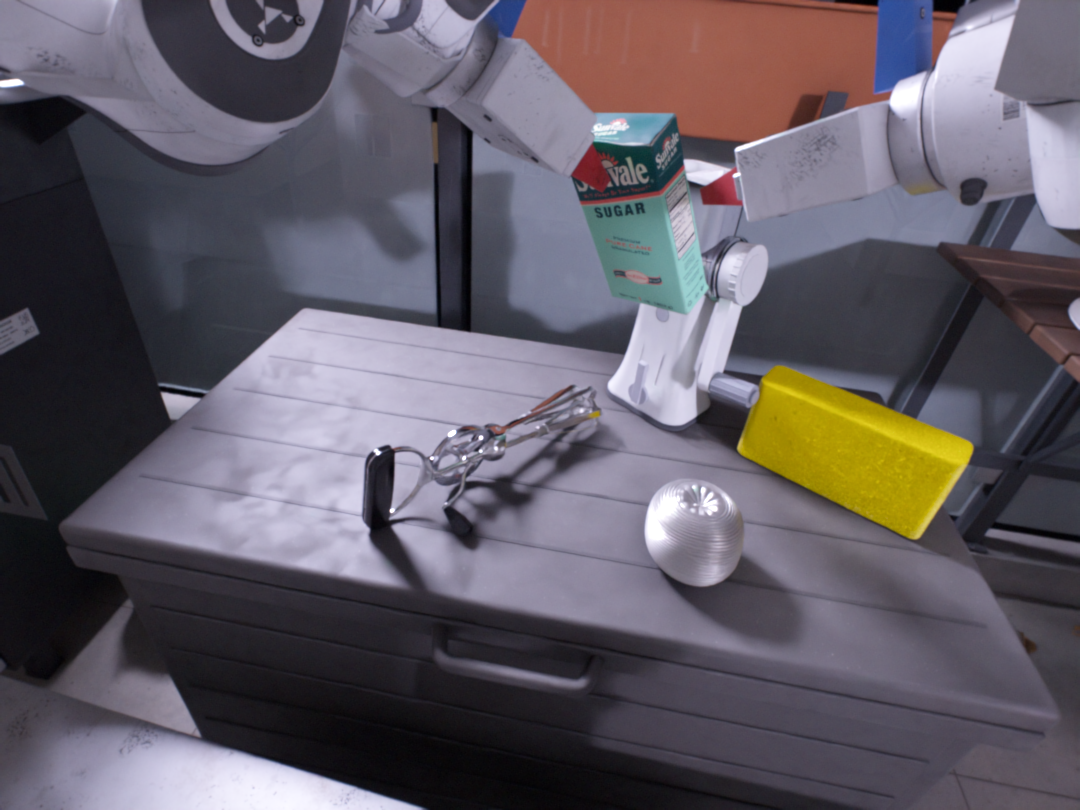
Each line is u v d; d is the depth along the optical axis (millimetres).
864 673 468
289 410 689
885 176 324
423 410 709
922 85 312
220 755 510
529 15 683
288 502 571
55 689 953
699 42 672
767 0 632
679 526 499
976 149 289
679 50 680
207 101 281
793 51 662
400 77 367
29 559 880
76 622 1050
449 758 685
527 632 501
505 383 770
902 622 510
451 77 377
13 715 524
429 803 766
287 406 695
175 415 1386
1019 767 966
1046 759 980
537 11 679
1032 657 1137
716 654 477
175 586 574
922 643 495
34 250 815
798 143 334
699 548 492
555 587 513
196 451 620
